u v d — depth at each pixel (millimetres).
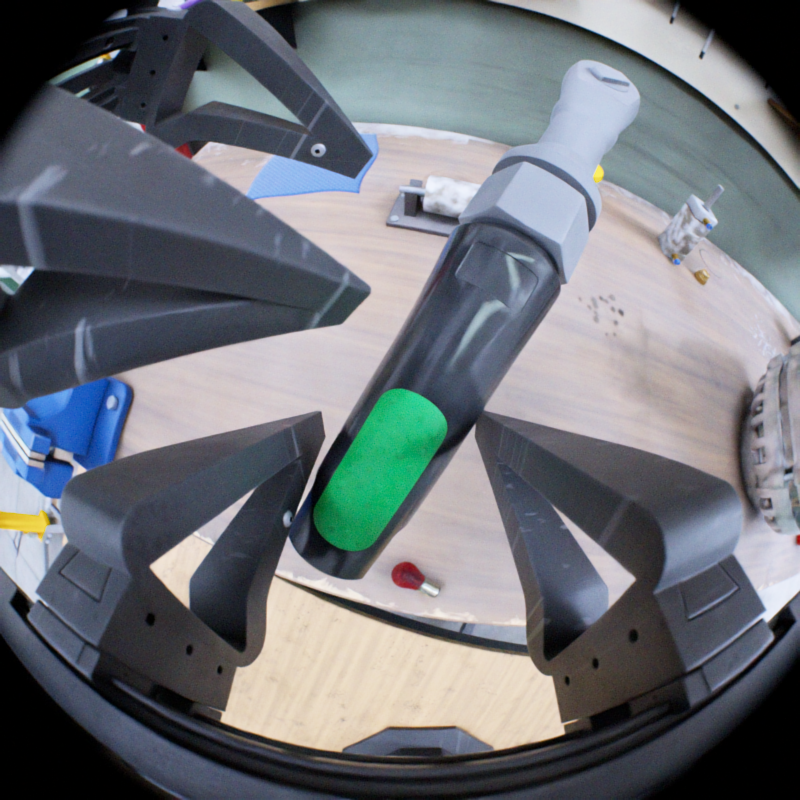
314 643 279
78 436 239
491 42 271
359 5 227
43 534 825
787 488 162
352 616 294
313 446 94
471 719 242
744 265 424
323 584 248
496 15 216
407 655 278
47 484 185
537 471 59
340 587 247
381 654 278
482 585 250
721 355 337
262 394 303
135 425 287
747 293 399
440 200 329
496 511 272
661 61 159
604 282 362
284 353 317
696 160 299
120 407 278
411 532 266
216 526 259
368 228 375
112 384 287
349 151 72
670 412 305
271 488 76
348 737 229
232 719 221
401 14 244
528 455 63
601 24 154
